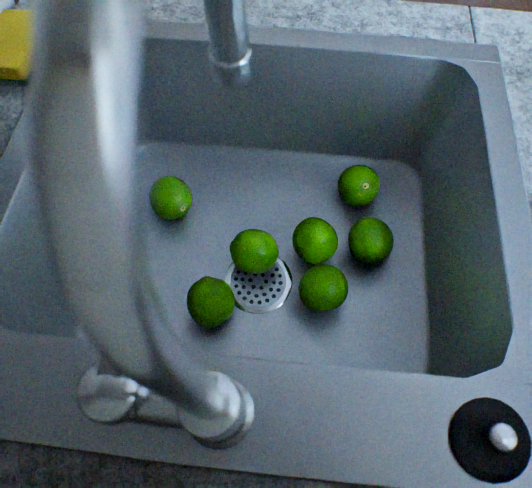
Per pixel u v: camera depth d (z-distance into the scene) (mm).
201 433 263
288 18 532
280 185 635
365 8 541
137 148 659
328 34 515
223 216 612
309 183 636
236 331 540
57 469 313
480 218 439
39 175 85
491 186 424
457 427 319
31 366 343
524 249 390
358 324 544
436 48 505
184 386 168
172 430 323
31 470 312
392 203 622
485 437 313
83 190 85
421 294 561
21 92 478
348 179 576
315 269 524
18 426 323
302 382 339
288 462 314
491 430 300
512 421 319
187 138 655
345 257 584
